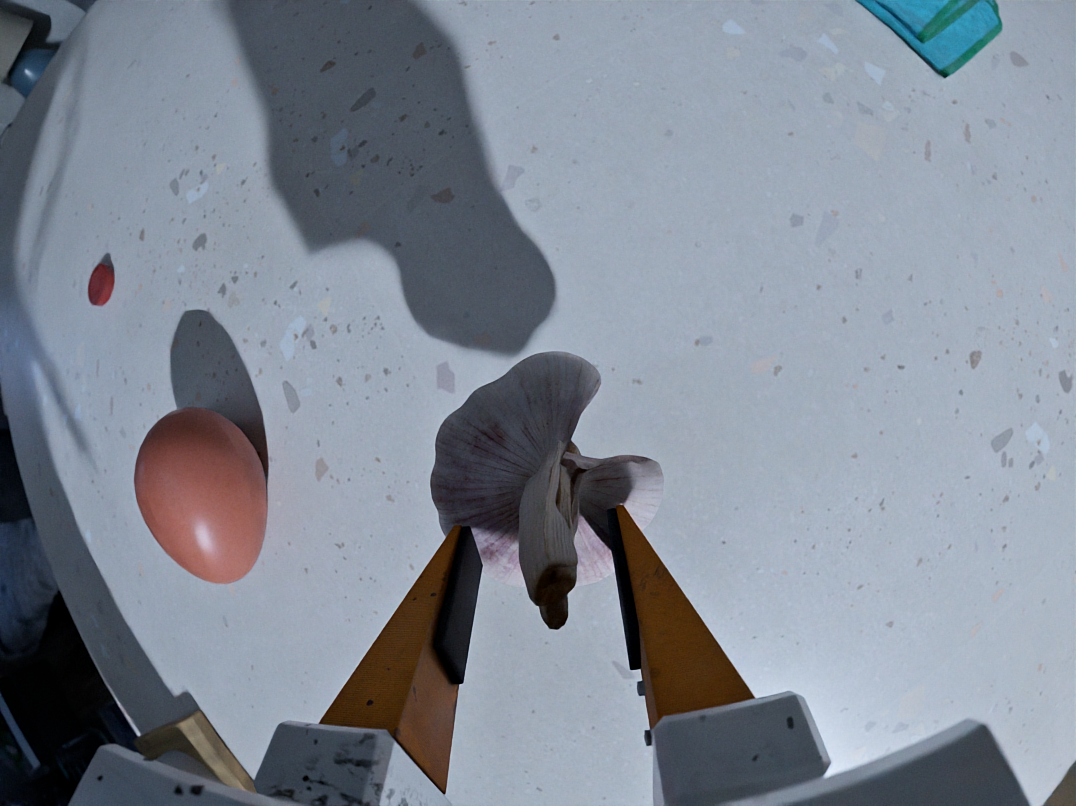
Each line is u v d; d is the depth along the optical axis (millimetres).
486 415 100
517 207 175
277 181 195
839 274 155
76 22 516
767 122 158
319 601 192
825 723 155
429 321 181
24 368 247
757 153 159
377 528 186
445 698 68
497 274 177
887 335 152
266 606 198
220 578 158
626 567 79
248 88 200
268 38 199
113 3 246
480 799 181
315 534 192
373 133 186
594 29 169
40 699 1227
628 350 169
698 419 165
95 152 230
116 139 225
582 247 171
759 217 160
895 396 152
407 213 183
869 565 153
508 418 97
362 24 188
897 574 151
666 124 165
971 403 145
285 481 194
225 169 202
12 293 256
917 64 143
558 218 172
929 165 146
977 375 144
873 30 146
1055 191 131
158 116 215
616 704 170
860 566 154
